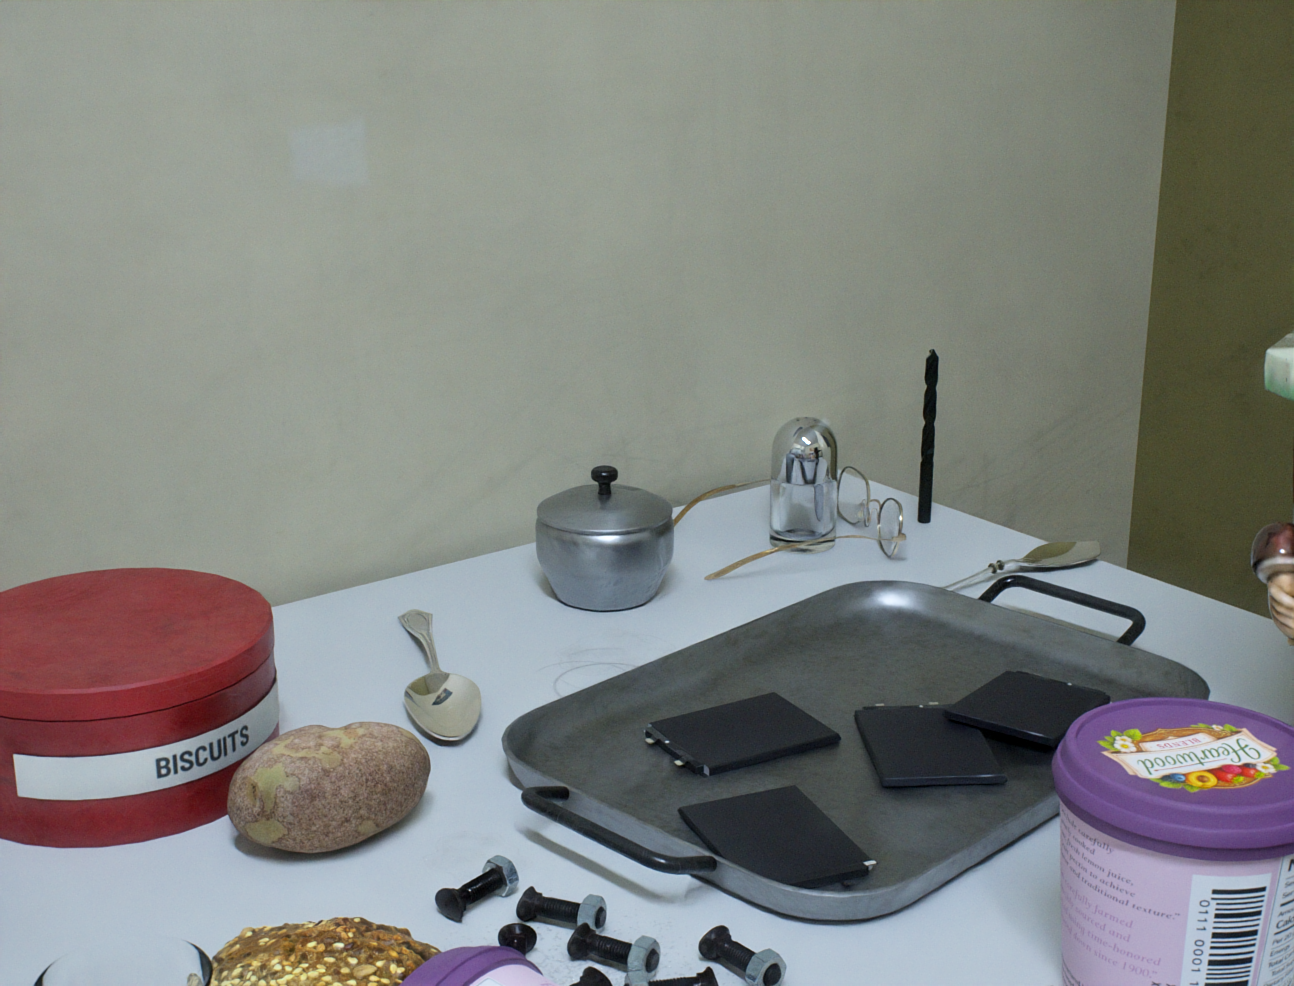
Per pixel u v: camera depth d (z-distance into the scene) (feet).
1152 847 2.361
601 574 3.885
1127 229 5.527
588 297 4.362
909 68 4.813
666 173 4.411
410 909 2.811
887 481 5.159
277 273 3.852
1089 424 5.651
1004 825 2.920
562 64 4.154
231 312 3.811
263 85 3.729
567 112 4.195
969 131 5.008
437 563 4.288
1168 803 2.348
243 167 3.747
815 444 4.227
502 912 2.803
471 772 3.246
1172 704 2.645
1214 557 5.672
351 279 3.963
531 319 4.277
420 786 3.018
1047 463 5.574
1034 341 5.395
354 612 3.962
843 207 4.793
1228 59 5.299
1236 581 5.624
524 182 4.171
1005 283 5.253
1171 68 5.458
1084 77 5.239
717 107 4.456
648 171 4.377
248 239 3.793
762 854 2.915
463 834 3.034
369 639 3.819
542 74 4.128
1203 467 5.641
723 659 3.655
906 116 4.850
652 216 4.418
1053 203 5.293
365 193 3.931
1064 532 5.710
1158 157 5.531
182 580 3.365
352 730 2.996
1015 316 5.315
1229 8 5.265
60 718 2.916
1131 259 5.575
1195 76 5.398
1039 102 5.150
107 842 2.991
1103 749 2.512
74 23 3.467
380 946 2.465
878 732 3.332
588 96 4.219
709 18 4.374
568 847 2.993
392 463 4.144
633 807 3.102
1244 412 5.485
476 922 2.776
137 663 3.012
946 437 5.264
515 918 2.787
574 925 2.768
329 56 3.801
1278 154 5.229
